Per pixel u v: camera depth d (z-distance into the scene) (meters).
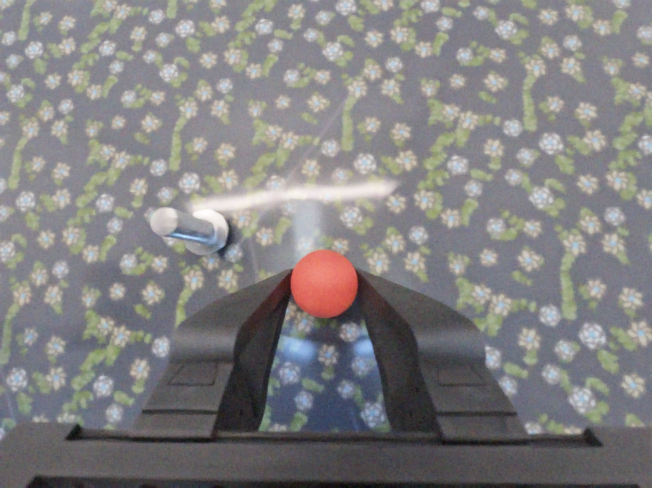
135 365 0.171
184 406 0.058
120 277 0.179
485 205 0.171
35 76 0.203
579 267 0.163
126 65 0.199
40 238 0.186
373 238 0.173
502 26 0.186
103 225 0.184
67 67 0.202
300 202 0.178
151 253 0.180
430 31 0.188
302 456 0.050
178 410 0.058
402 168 0.177
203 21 0.200
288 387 0.164
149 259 0.180
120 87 0.197
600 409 0.153
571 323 0.159
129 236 0.182
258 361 0.100
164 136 0.190
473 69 0.183
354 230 0.174
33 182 0.192
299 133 0.184
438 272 0.168
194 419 0.056
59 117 0.197
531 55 0.182
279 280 0.118
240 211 0.180
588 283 0.162
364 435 0.056
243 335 0.074
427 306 0.082
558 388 0.155
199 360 0.068
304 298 0.115
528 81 0.180
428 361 0.066
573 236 0.166
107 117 0.195
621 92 0.175
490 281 0.165
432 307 0.081
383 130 0.181
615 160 0.170
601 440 0.051
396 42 0.189
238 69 0.193
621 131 0.172
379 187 0.177
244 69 0.193
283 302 0.123
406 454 0.050
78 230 0.185
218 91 0.192
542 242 0.166
